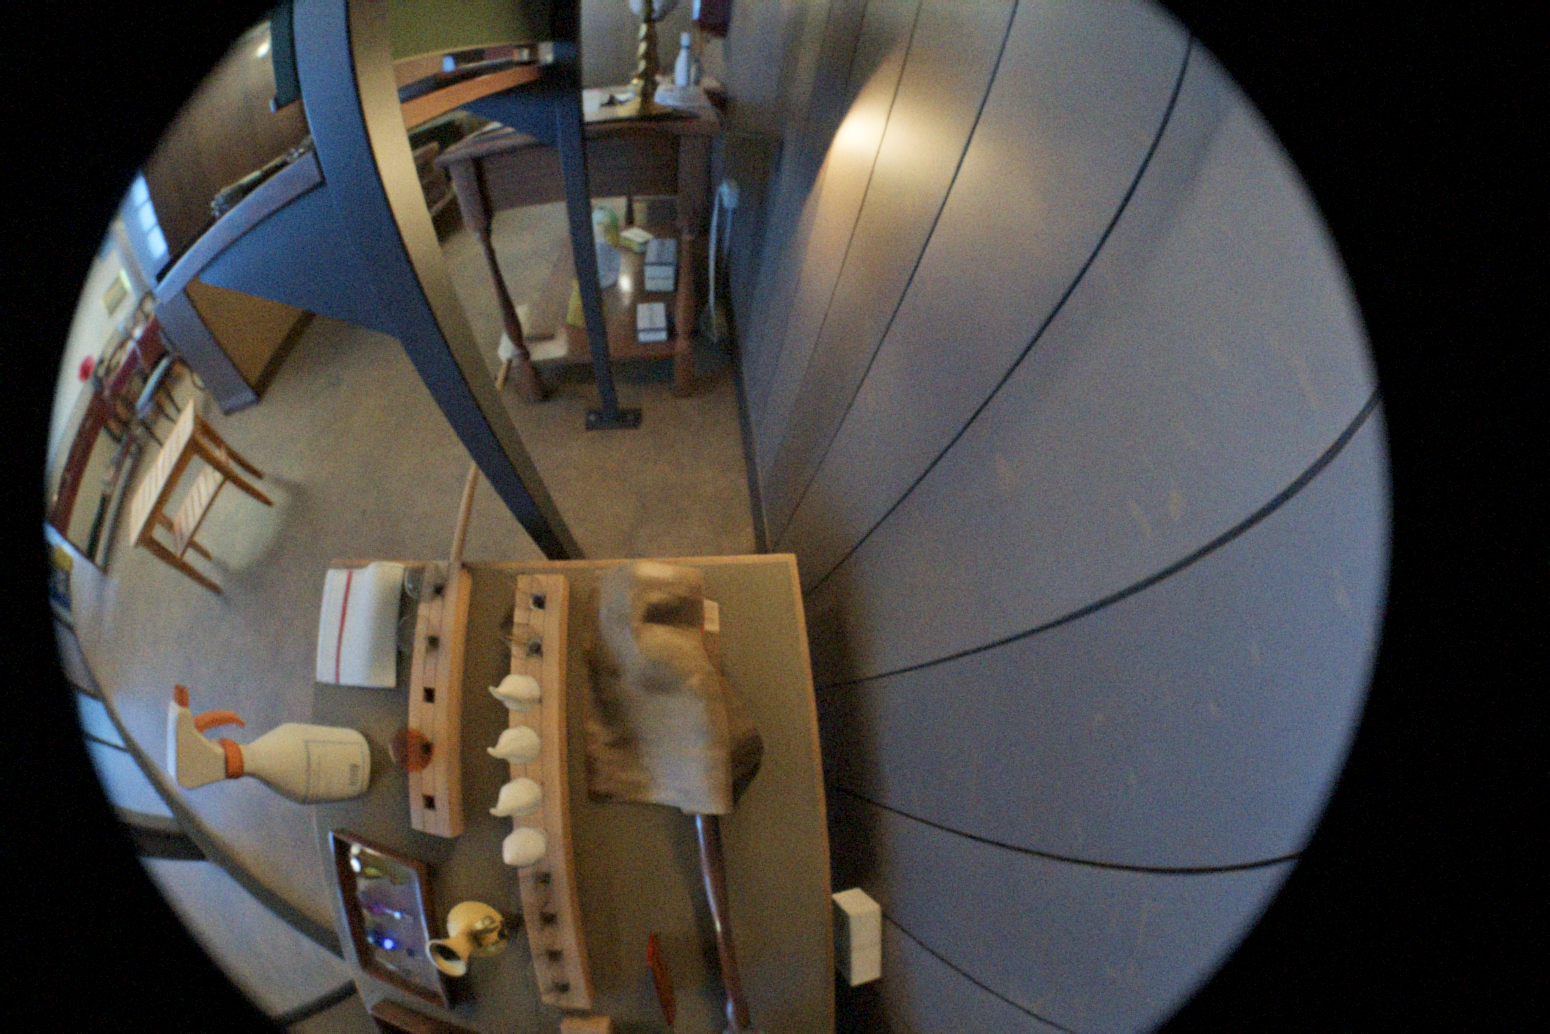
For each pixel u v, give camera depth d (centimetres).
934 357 28.5
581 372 125.2
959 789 23.7
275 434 104.4
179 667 51.2
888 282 33.7
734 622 41.6
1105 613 14.1
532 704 29.8
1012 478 21.4
